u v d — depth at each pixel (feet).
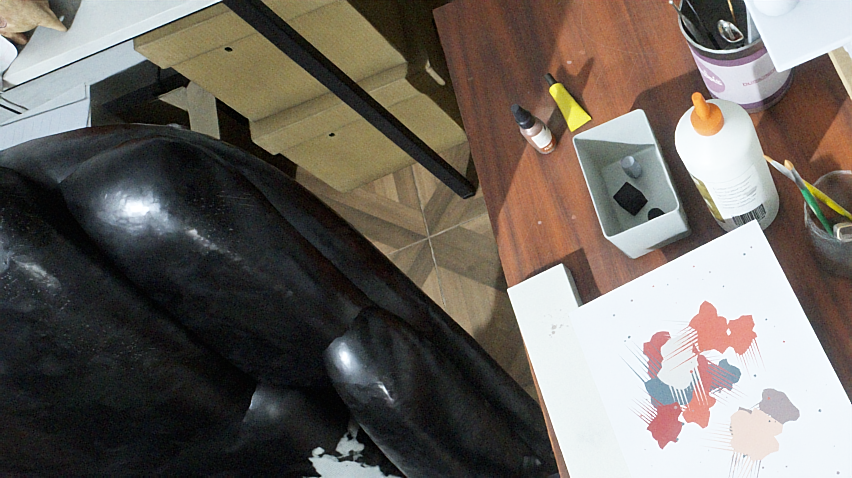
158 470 2.404
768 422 2.126
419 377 2.441
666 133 2.804
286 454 2.493
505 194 2.802
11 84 3.700
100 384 2.053
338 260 2.255
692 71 2.878
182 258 1.954
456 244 5.803
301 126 5.294
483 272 5.697
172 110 5.740
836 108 2.751
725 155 2.163
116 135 1.887
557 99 2.859
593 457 2.372
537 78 2.955
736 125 2.174
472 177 5.981
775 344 2.196
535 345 2.518
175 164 1.868
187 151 1.892
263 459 2.473
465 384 2.684
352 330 2.280
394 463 2.628
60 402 2.062
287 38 4.140
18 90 6.003
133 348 2.034
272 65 4.937
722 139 2.154
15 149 1.870
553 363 2.490
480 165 2.856
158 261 1.948
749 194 2.369
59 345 1.941
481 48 3.036
